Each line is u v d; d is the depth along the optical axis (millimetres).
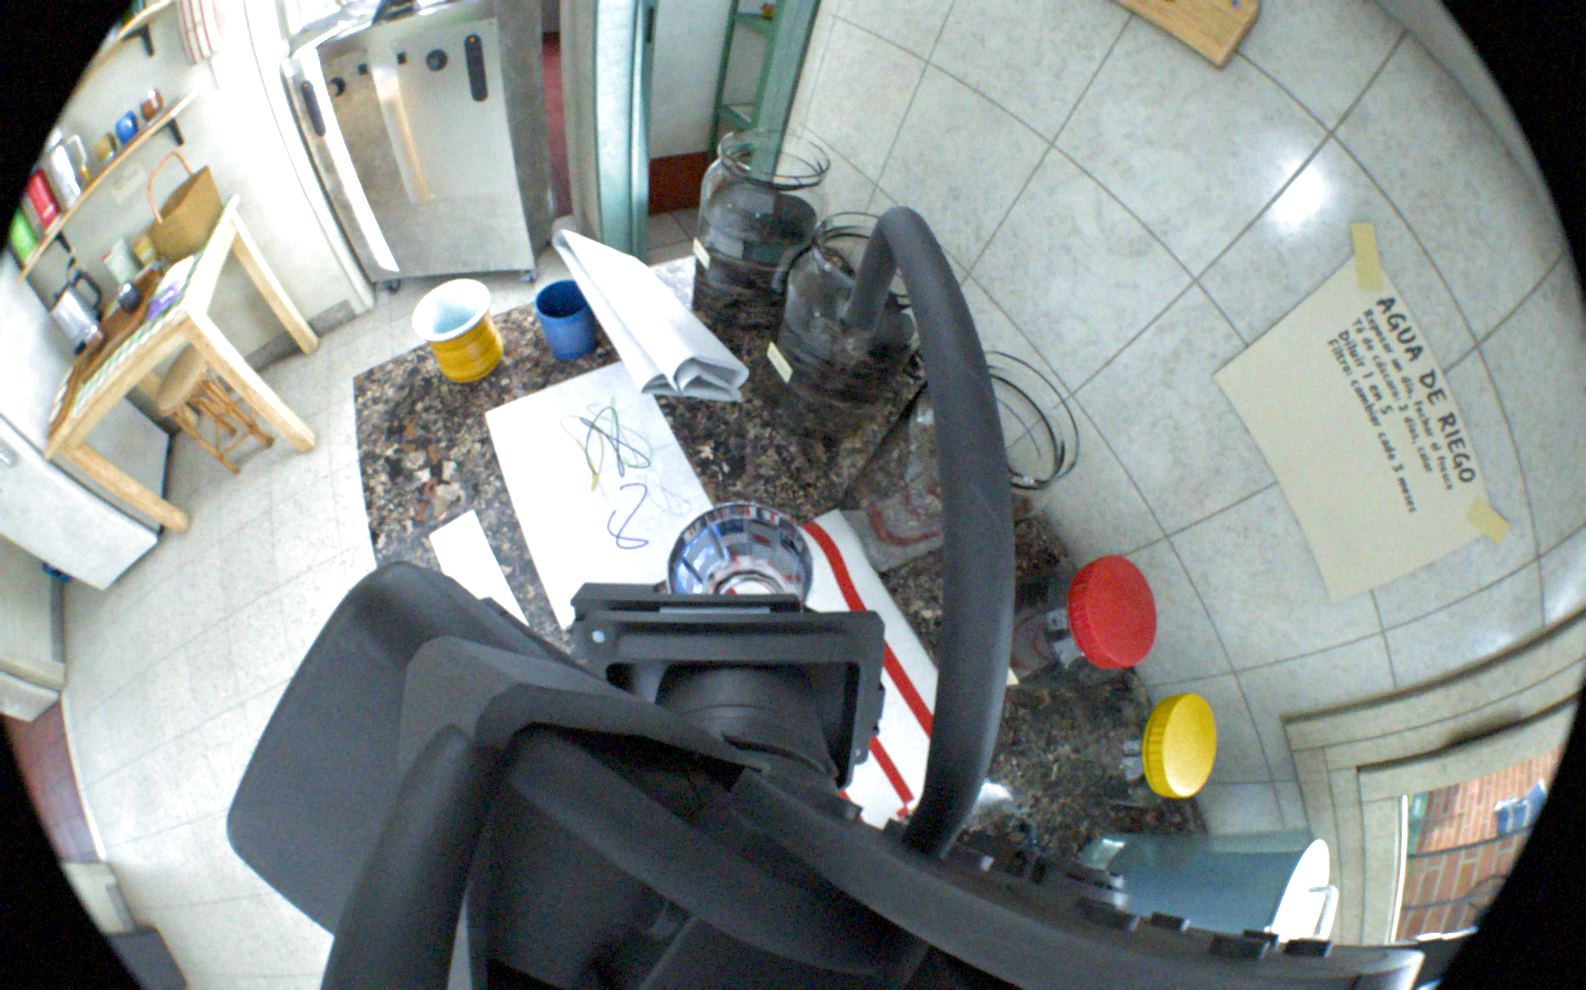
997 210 340
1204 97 154
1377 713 144
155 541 710
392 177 972
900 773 357
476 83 805
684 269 556
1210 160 176
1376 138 68
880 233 68
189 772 522
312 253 1021
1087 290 307
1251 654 265
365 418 384
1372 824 120
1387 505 142
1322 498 190
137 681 518
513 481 399
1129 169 229
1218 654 297
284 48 1164
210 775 569
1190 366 258
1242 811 277
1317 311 158
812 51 400
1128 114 205
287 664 850
